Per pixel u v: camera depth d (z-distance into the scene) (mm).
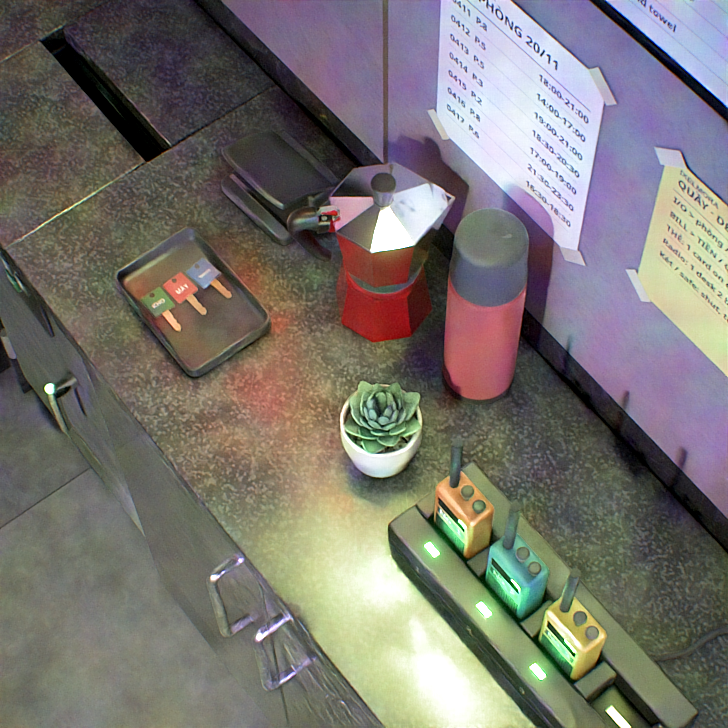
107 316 1692
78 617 2468
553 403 1631
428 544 1505
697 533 1555
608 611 1464
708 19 1062
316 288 1706
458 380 1598
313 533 1562
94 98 2147
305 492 1585
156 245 1712
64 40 1928
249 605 1775
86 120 1829
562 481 1586
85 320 1690
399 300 1620
